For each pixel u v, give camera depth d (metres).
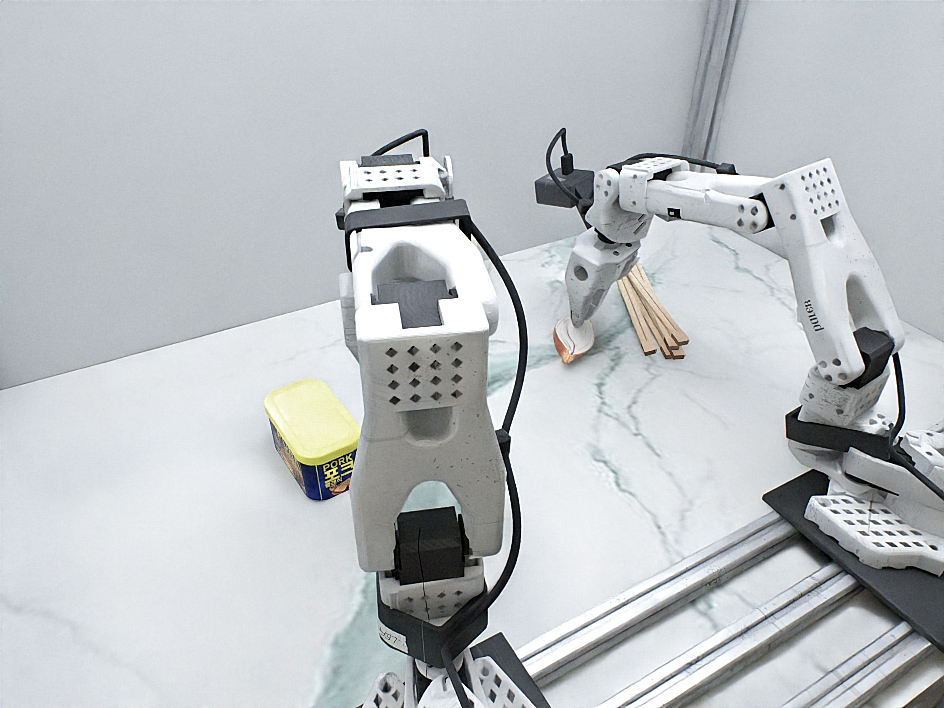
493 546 0.339
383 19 0.657
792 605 0.465
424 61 0.698
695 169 0.932
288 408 0.568
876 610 0.482
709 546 0.498
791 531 0.511
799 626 0.462
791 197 0.452
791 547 0.523
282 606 0.479
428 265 0.332
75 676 0.438
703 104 0.888
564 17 0.750
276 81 0.638
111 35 0.558
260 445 0.604
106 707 0.423
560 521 0.540
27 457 0.589
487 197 0.824
